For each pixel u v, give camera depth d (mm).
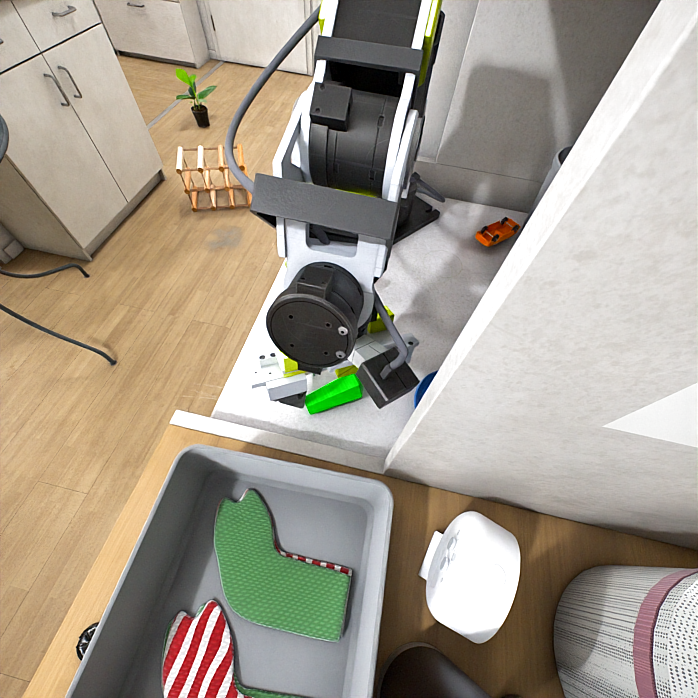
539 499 306
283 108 2625
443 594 244
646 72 60
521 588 311
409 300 533
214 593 292
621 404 146
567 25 459
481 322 126
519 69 508
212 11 2736
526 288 103
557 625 288
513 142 591
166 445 359
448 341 496
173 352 1429
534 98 533
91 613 283
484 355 137
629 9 436
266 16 2689
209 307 1566
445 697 181
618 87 68
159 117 2433
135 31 2753
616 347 117
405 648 274
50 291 1557
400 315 516
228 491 335
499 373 146
